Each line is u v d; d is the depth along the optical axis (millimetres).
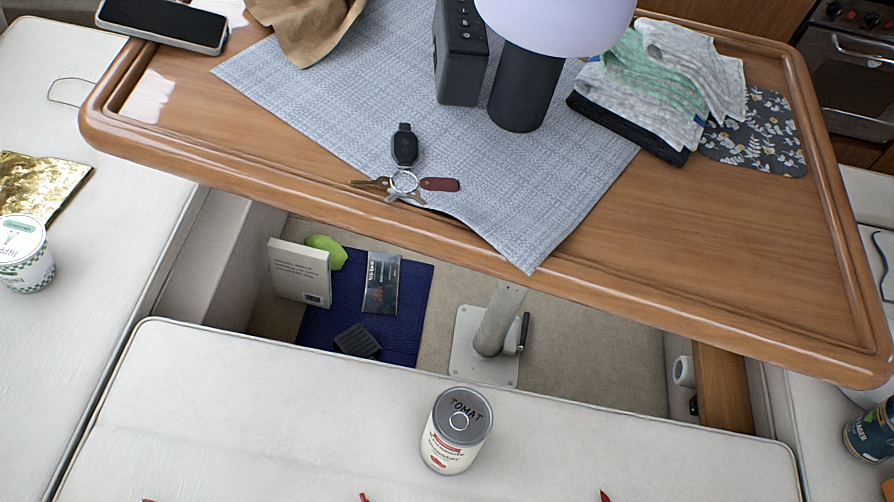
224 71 869
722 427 1107
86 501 777
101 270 955
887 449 909
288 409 880
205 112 824
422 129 863
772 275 811
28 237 871
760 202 884
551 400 955
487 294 1577
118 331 913
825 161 937
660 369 1529
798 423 997
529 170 849
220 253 1156
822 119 993
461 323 1513
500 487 863
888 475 956
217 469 821
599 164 876
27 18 1254
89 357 878
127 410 850
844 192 901
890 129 1990
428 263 1604
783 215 877
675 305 743
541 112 867
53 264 924
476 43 835
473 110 900
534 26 699
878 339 761
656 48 965
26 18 1254
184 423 850
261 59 894
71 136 1095
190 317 1075
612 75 934
